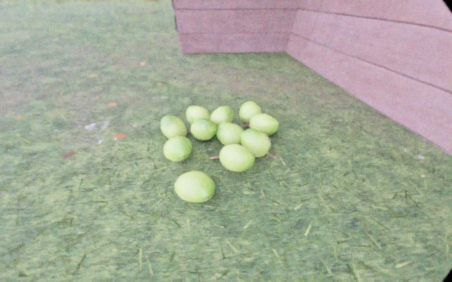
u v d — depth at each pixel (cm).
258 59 127.7
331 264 31.1
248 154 42.0
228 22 125.5
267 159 50.6
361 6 76.6
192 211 38.4
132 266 30.7
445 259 31.8
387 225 36.4
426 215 38.0
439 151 53.4
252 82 94.3
